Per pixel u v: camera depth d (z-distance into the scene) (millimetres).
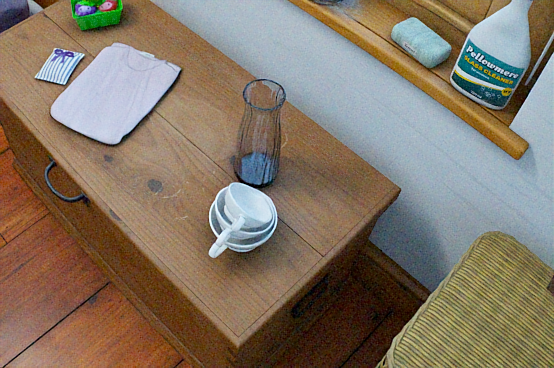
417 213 1155
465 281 808
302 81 1183
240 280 909
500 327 762
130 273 1192
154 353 1323
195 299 885
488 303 786
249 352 1025
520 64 775
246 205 925
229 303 886
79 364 1291
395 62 916
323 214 991
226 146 1062
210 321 869
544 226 905
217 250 903
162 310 1175
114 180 1003
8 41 1197
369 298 1442
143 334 1349
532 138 826
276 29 1143
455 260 1147
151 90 1117
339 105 1140
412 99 979
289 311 1053
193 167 1030
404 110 1010
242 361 1033
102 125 1058
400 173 1122
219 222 880
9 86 1119
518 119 827
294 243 954
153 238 942
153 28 1240
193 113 1103
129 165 1024
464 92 868
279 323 1058
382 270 1351
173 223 961
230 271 917
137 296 1296
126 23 1246
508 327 761
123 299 1397
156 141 1059
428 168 1051
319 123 1227
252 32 1208
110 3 1206
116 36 1219
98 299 1391
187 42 1219
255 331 863
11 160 1615
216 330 873
